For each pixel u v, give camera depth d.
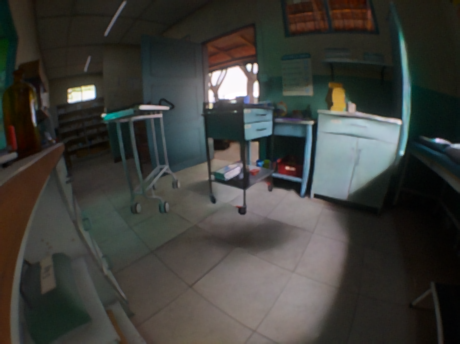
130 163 3.232
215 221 1.336
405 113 0.794
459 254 0.389
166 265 0.908
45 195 0.291
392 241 0.840
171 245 1.076
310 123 1.304
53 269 0.209
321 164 1.385
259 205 1.533
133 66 3.062
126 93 3.158
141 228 1.242
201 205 1.580
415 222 0.929
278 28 1.482
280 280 0.783
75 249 0.373
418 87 0.807
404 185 1.191
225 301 0.690
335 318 0.509
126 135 3.438
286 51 1.561
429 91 0.731
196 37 2.219
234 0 1.588
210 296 0.718
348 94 1.343
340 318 0.501
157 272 0.848
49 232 0.301
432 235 0.716
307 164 1.459
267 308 0.636
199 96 2.486
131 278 0.781
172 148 2.361
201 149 2.768
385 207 1.246
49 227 0.302
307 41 1.368
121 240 1.087
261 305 0.656
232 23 1.778
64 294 0.181
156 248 1.040
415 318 0.302
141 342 0.351
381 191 1.077
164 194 1.821
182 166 2.565
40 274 0.181
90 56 2.501
